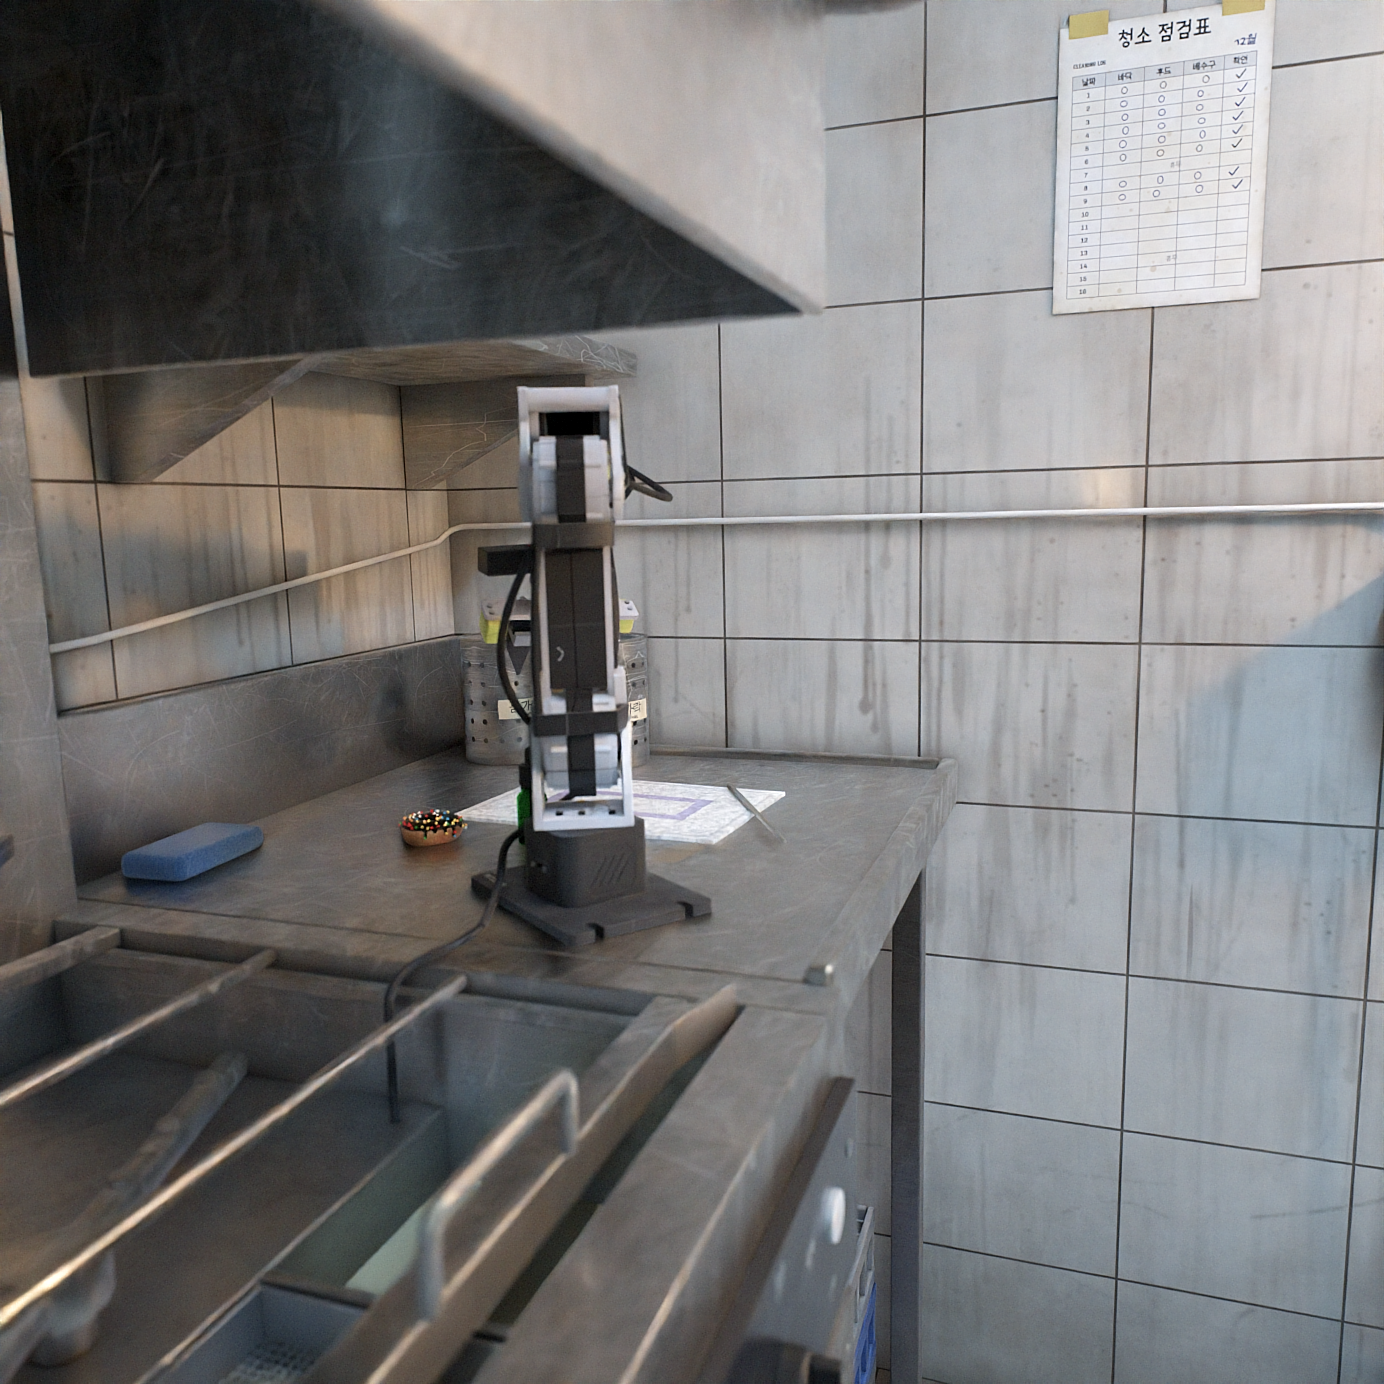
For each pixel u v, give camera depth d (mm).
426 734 1540
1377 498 1233
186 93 806
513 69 328
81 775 1021
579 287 731
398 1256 748
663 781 1366
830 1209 677
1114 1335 1473
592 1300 464
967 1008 1471
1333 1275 1371
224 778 1187
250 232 806
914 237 1350
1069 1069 1440
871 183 1357
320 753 1332
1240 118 1221
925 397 1373
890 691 1442
